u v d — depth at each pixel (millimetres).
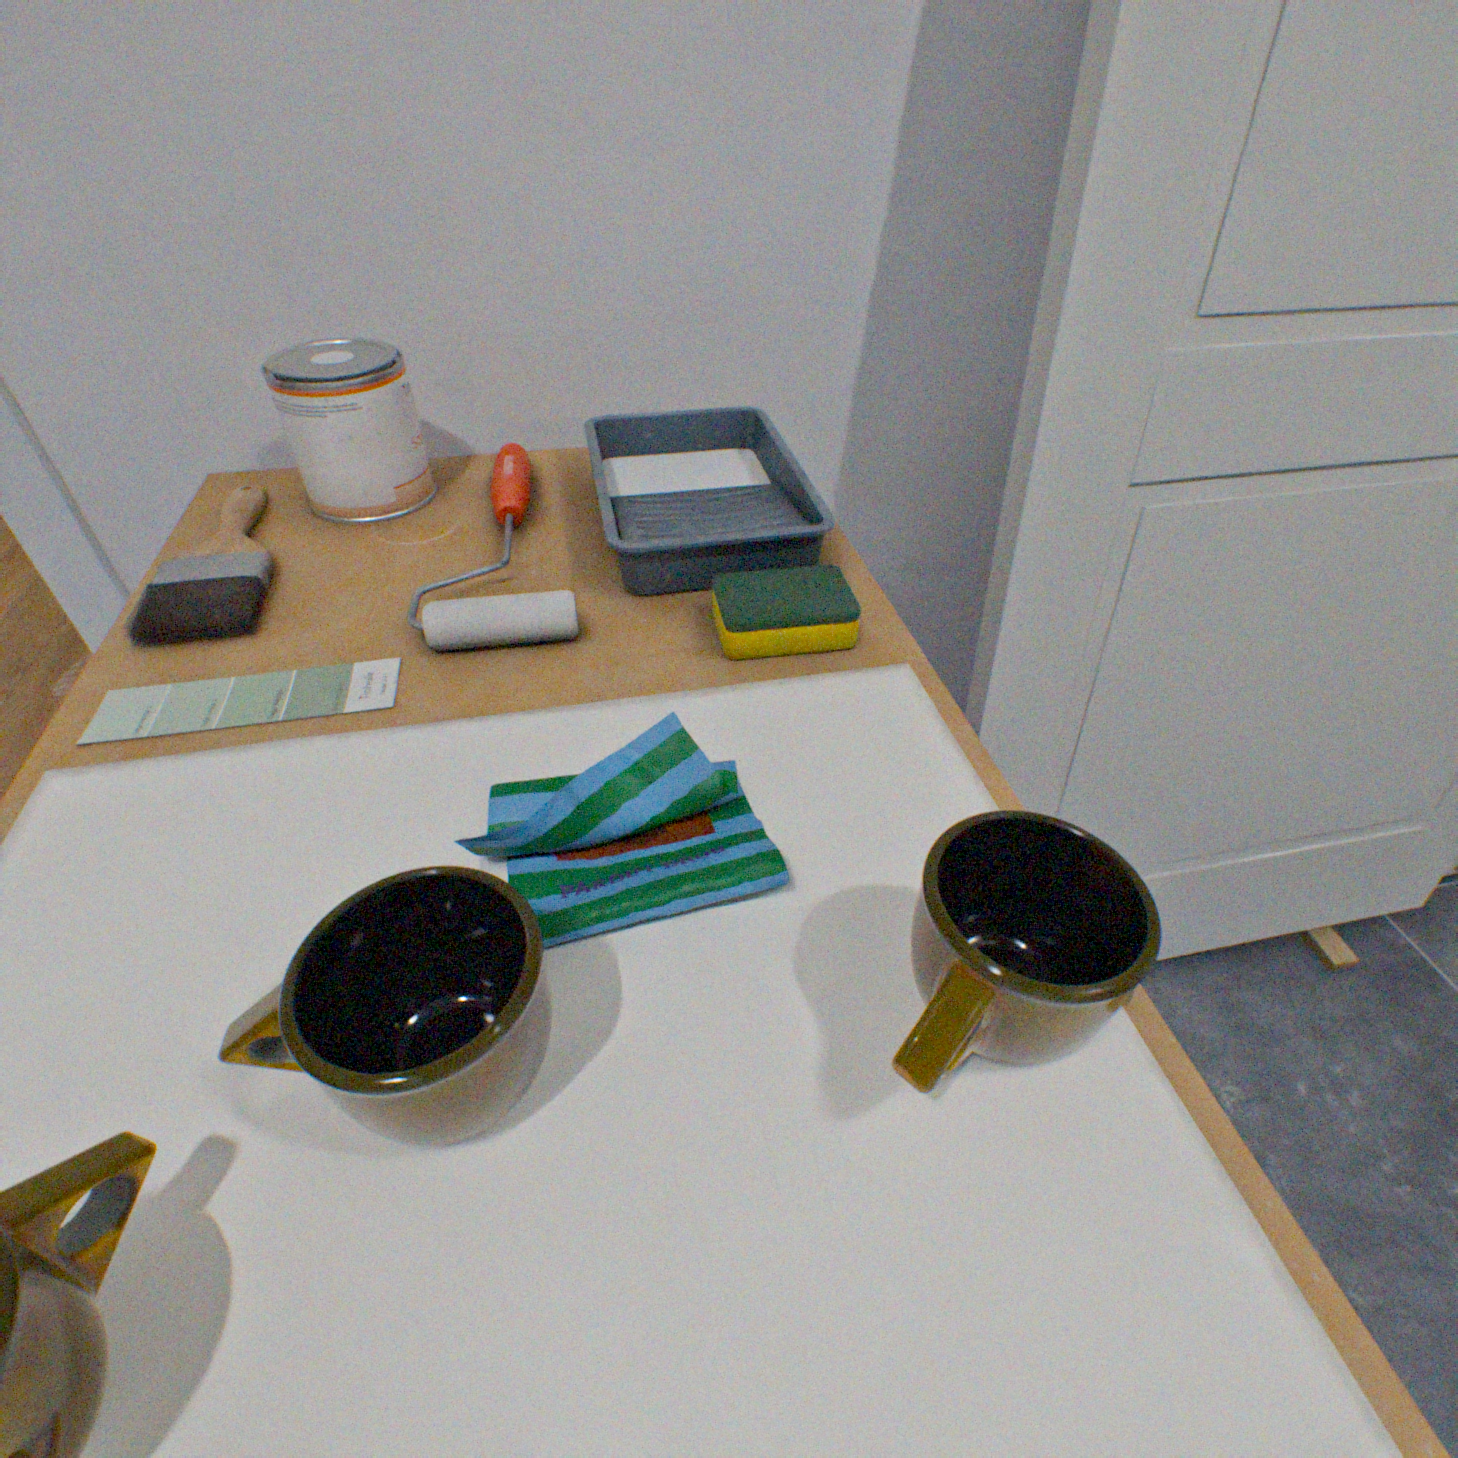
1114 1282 278
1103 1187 300
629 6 624
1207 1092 328
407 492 682
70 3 561
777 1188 298
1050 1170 305
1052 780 979
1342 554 873
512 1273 277
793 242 760
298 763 461
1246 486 802
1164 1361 262
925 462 948
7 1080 324
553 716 497
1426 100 632
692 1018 349
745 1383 256
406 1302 270
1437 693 1039
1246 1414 252
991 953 366
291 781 451
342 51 607
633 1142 310
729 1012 351
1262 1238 288
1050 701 899
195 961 365
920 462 946
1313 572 879
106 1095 320
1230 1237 288
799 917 388
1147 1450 245
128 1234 284
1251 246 666
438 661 537
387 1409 250
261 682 516
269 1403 250
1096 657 884
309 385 599
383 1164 303
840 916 389
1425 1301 943
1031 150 751
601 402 821
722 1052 337
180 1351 260
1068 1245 286
